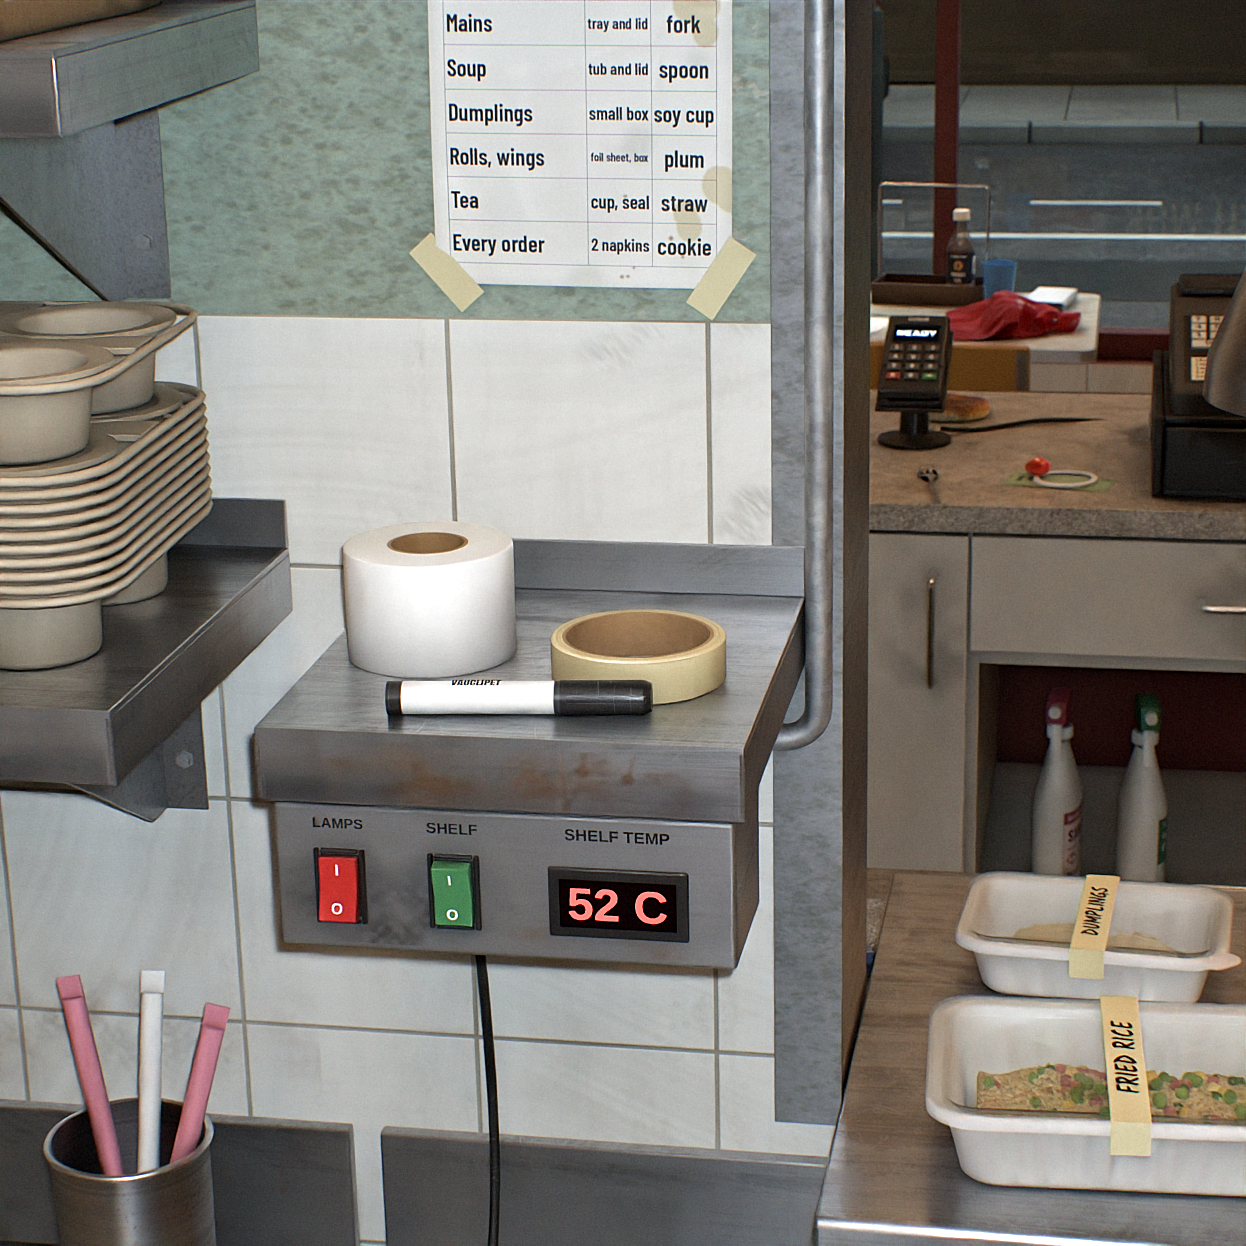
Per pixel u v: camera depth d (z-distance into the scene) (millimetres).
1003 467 3498
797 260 1497
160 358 1586
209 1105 1734
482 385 1555
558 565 1573
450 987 1676
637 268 1511
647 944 1360
